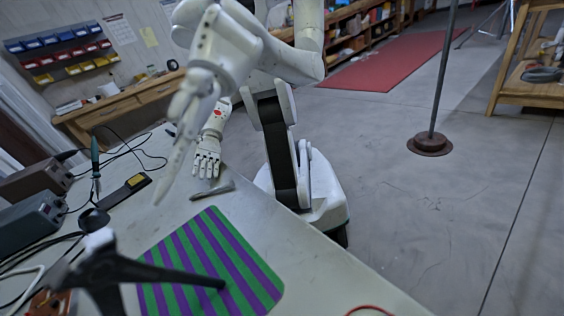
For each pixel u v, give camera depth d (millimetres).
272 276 347
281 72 509
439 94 1396
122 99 2099
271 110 914
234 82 312
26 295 437
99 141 2443
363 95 2682
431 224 1144
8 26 1873
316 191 1049
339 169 1687
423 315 263
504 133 1538
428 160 1519
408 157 1595
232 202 523
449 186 1304
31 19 1941
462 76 2405
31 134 1685
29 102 1715
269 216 456
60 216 640
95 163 642
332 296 305
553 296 804
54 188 787
